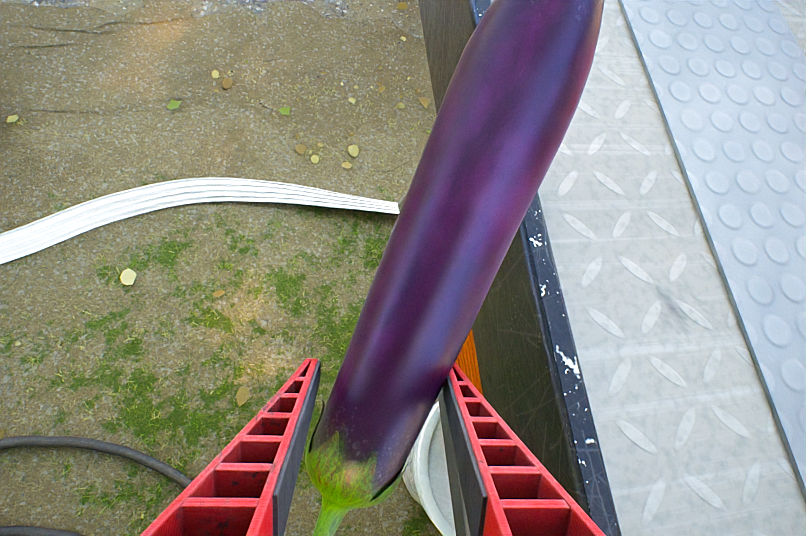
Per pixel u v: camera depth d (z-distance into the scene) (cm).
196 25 150.8
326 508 14.4
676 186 32.6
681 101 35.5
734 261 30.5
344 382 14.5
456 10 37.2
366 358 14.3
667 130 34.4
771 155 35.1
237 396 110.7
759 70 38.8
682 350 27.7
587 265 28.7
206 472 9.8
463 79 15.8
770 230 32.2
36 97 130.9
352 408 14.0
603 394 25.7
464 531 62.3
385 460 13.9
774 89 38.2
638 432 25.2
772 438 26.6
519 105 15.1
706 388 27.0
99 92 135.2
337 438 13.7
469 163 14.9
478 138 15.0
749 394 27.4
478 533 10.0
